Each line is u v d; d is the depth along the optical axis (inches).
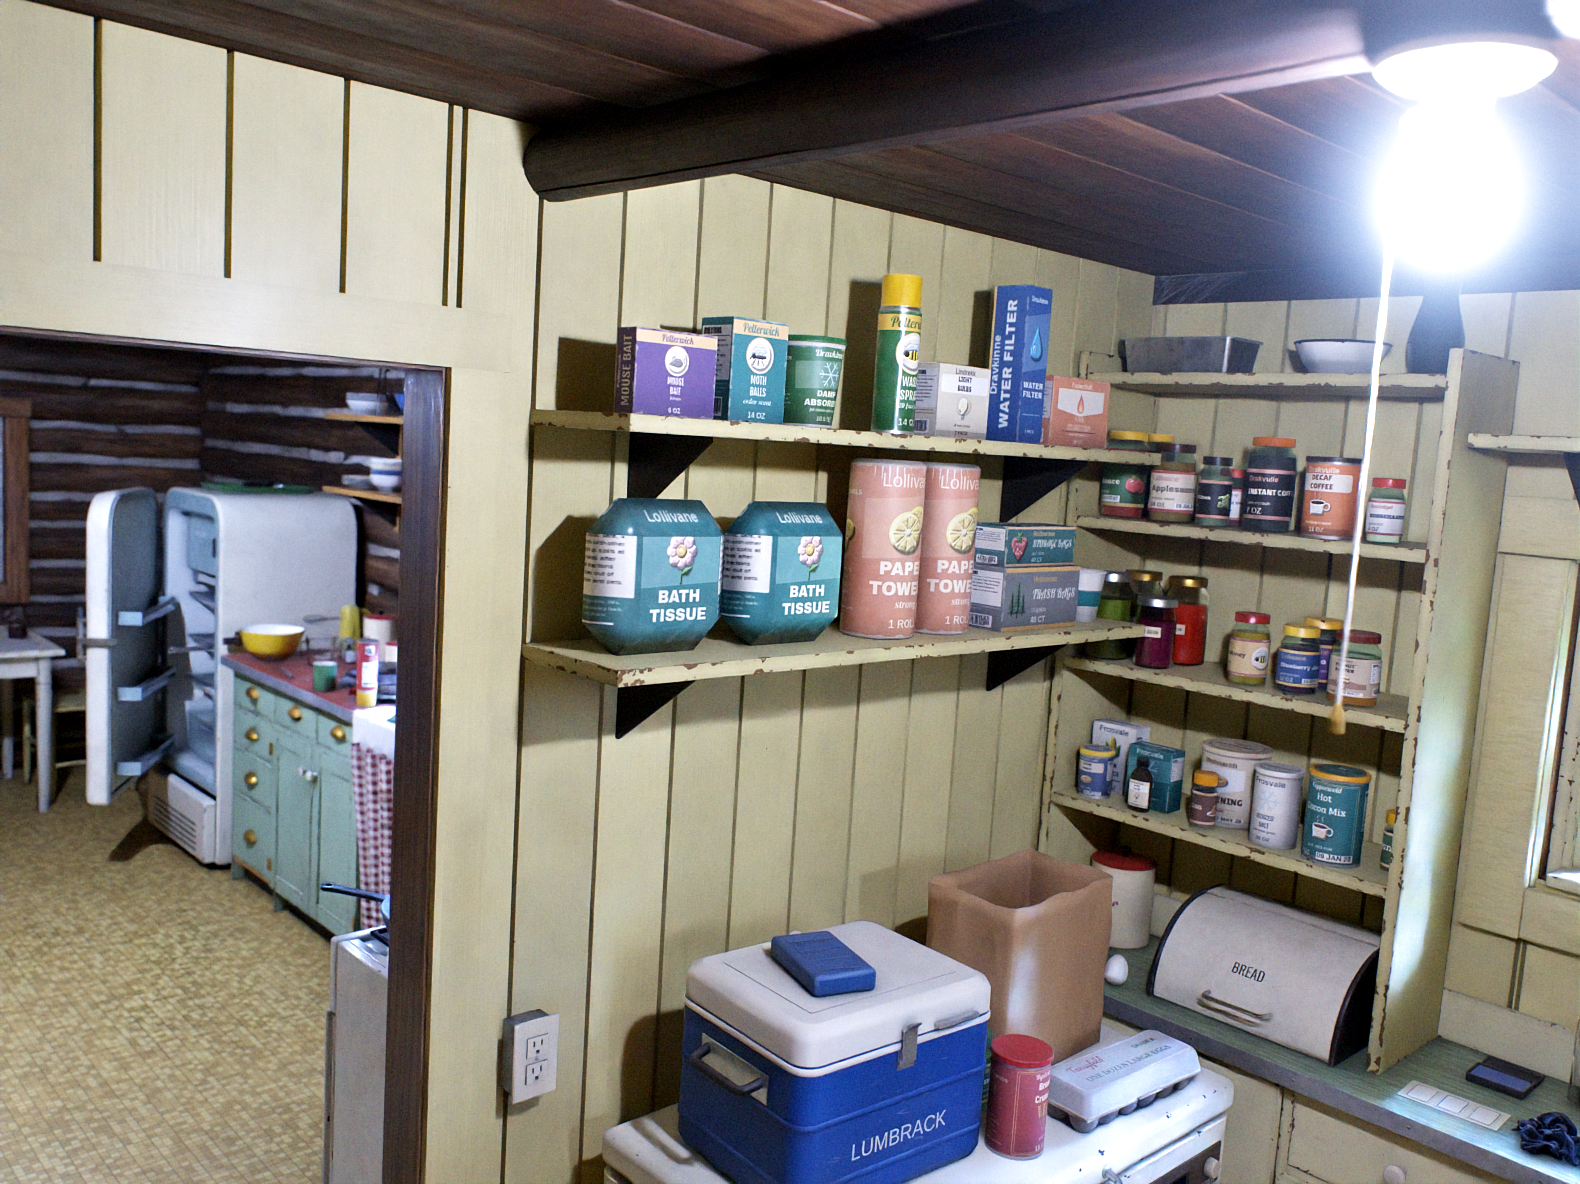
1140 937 106.95
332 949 96.20
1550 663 87.29
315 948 182.73
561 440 71.84
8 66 52.32
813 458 84.86
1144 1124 80.12
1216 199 76.59
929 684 95.55
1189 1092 84.54
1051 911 84.63
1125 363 104.71
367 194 62.81
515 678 71.75
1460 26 35.38
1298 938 93.46
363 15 51.87
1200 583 101.69
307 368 238.26
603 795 76.82
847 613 81.94
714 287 77.66
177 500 217.43
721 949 84.75
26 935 180.94
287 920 192.15
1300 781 92.77
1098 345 104.44
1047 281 99.03
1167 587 108.89
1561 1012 88.25
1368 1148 84.43
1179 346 97.97
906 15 47.76
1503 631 89.34
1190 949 96.37
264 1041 154.88
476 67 58.37
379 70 59.91
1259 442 93.23
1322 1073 86.66
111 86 54.86
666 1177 71.43
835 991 69.89
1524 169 65.17
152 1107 138.81
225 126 58.10
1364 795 89.27
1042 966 84.80
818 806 89.23
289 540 211.02
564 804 75.00
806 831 88.74
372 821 163.78
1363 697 88.27
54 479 258.53
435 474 67.48
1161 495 98.60
